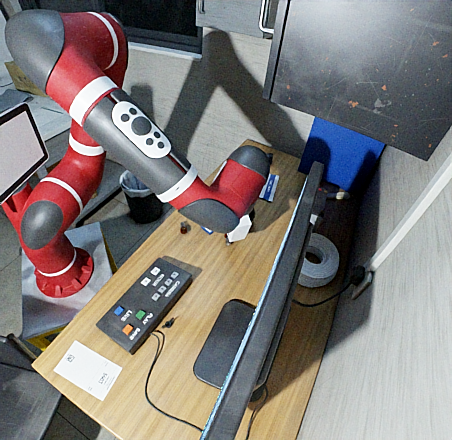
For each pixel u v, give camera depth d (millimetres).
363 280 565
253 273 757
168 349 584
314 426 434
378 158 1005
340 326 600
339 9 382
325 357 591
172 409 495
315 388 542
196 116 1362
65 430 945
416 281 343
